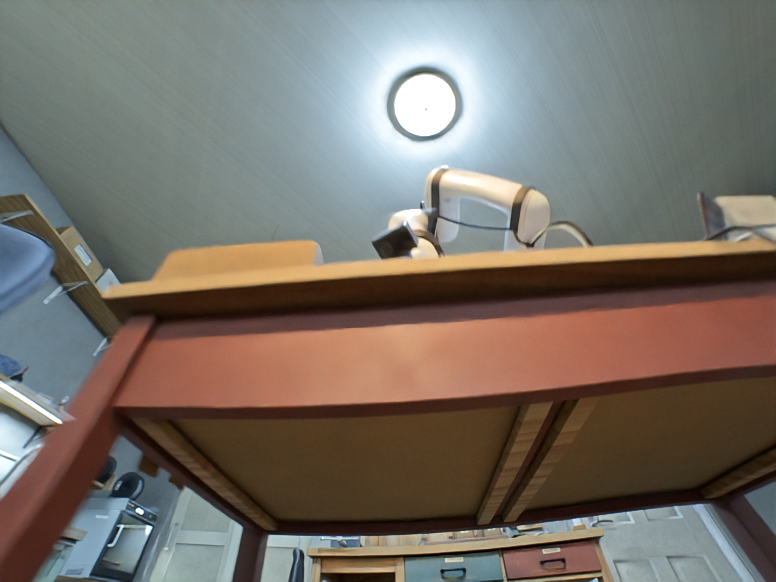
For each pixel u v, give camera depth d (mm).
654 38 1468
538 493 589
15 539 233
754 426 450
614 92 1636
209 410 329
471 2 1396
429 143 1850
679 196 2027
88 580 1611
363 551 1504
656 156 1858
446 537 1606
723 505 610
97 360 2226
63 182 1894
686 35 1459
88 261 1973
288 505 603
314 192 2031
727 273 393
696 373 306
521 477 531
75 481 280
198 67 1542
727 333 334
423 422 392
